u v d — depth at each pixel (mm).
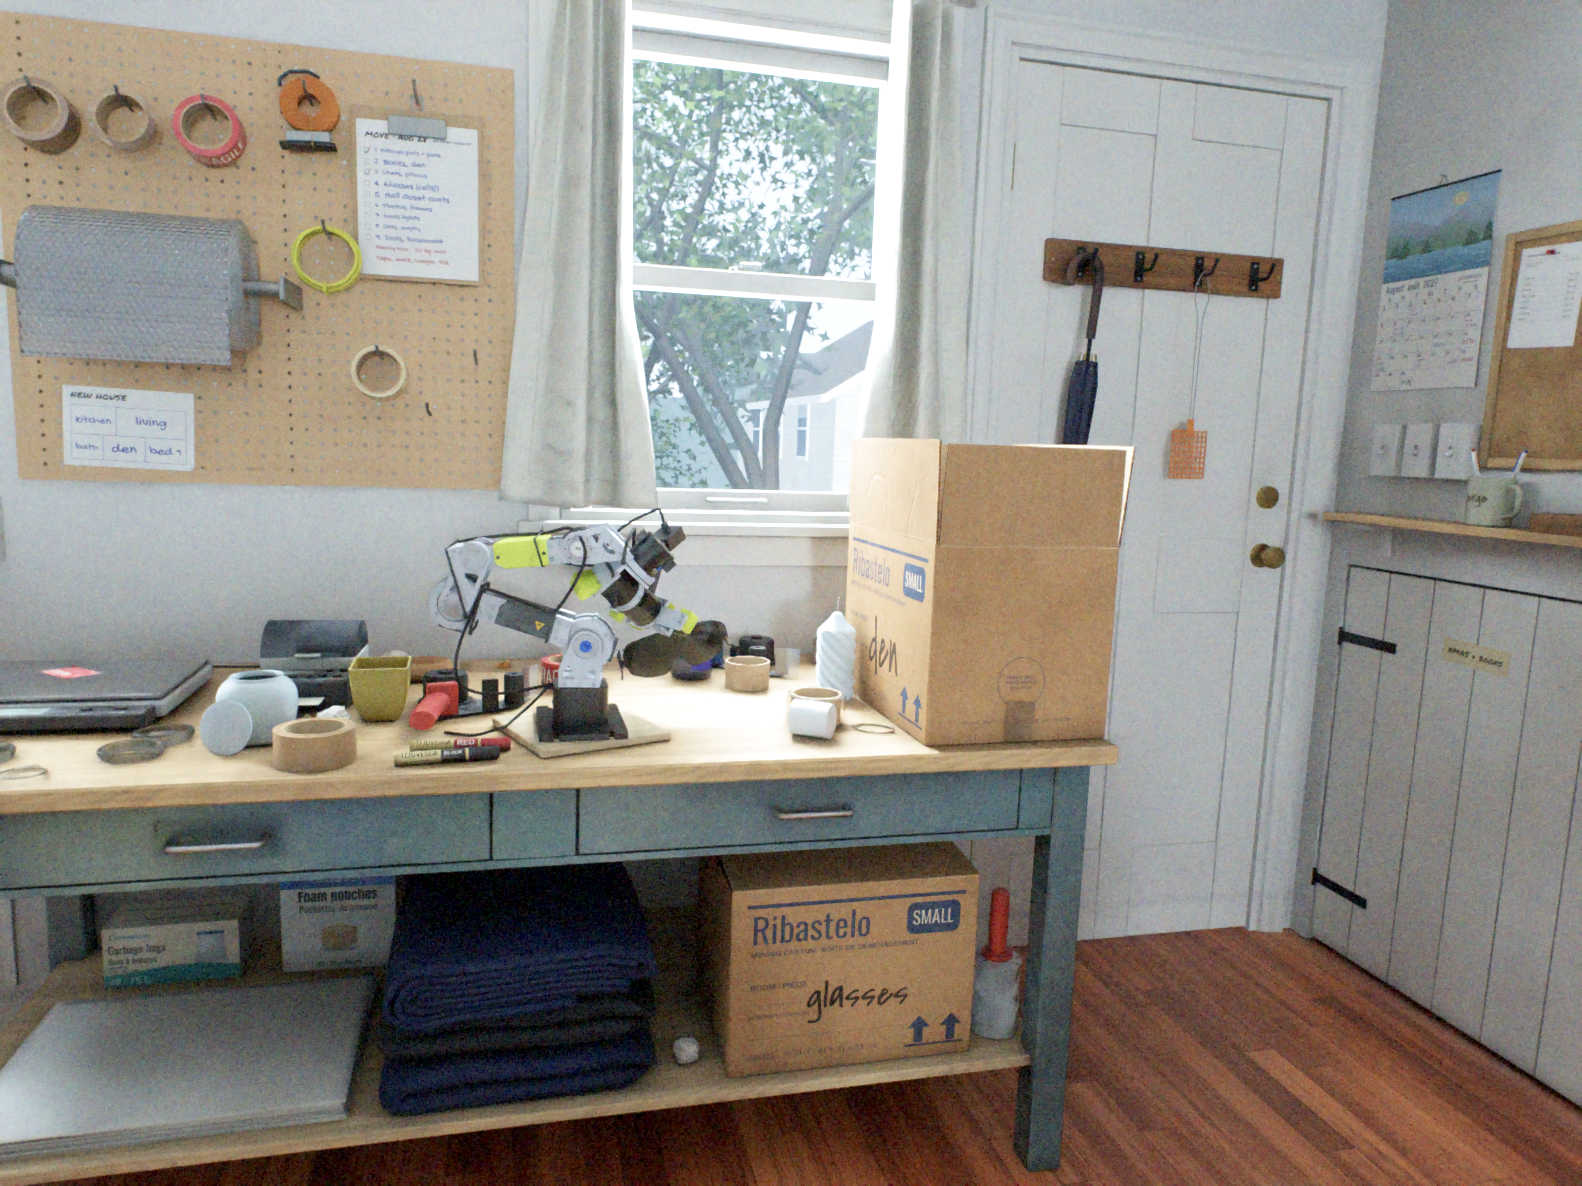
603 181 2026
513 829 1486
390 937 1977
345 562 2061
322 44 1924
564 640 1576
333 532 2048
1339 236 2468
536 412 2045
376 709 1641
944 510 1570
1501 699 2151
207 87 1866
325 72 1932
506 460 2045
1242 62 2347
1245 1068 2101
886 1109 1932
